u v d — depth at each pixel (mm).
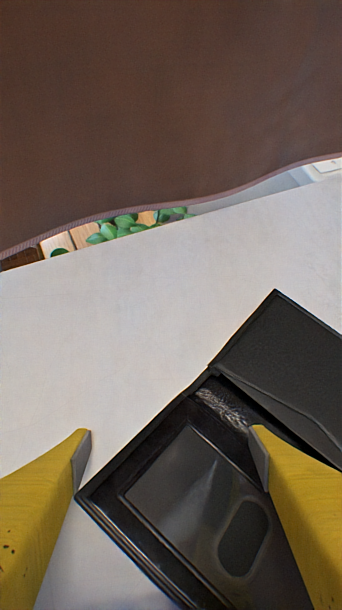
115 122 148
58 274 168
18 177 144
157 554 97
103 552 114
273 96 168
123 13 117
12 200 150
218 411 141
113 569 112
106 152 158
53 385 140
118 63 129
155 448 119
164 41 128
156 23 123
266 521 115
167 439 123
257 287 177
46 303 159
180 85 144
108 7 114
